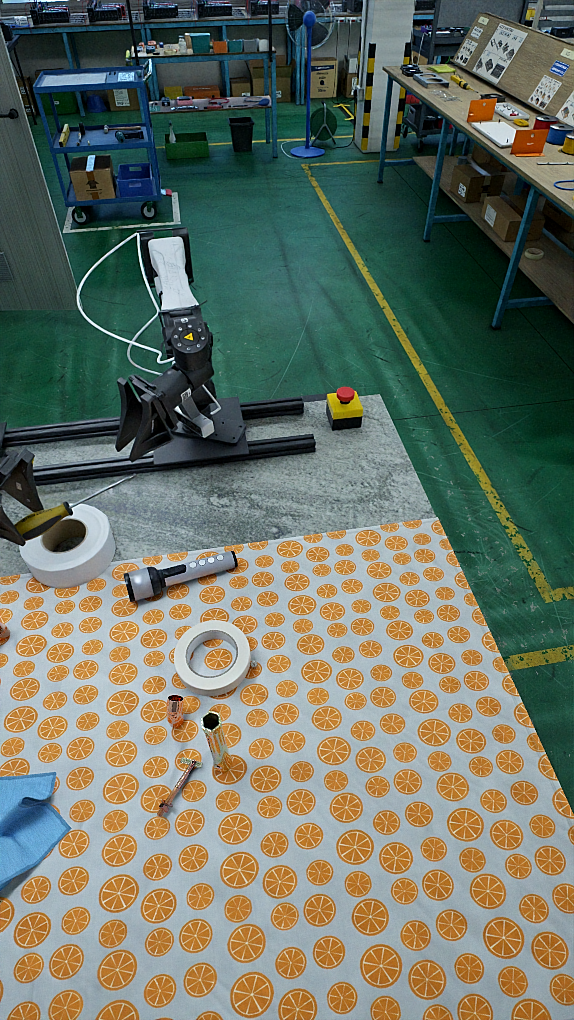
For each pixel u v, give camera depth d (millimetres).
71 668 889
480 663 891
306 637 924
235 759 795
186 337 874
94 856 716
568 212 2436
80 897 686
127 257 3848
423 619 945
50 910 677
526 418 2676
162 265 1016
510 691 860
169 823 741
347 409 1235
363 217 4287
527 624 1936
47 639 923
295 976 635
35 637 925
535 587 2037
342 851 719
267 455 1204
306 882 696
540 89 3337
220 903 682
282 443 1197
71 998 622
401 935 660
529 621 1944
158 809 752
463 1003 618
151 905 681
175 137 5359
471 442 2563
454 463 2471
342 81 6776
